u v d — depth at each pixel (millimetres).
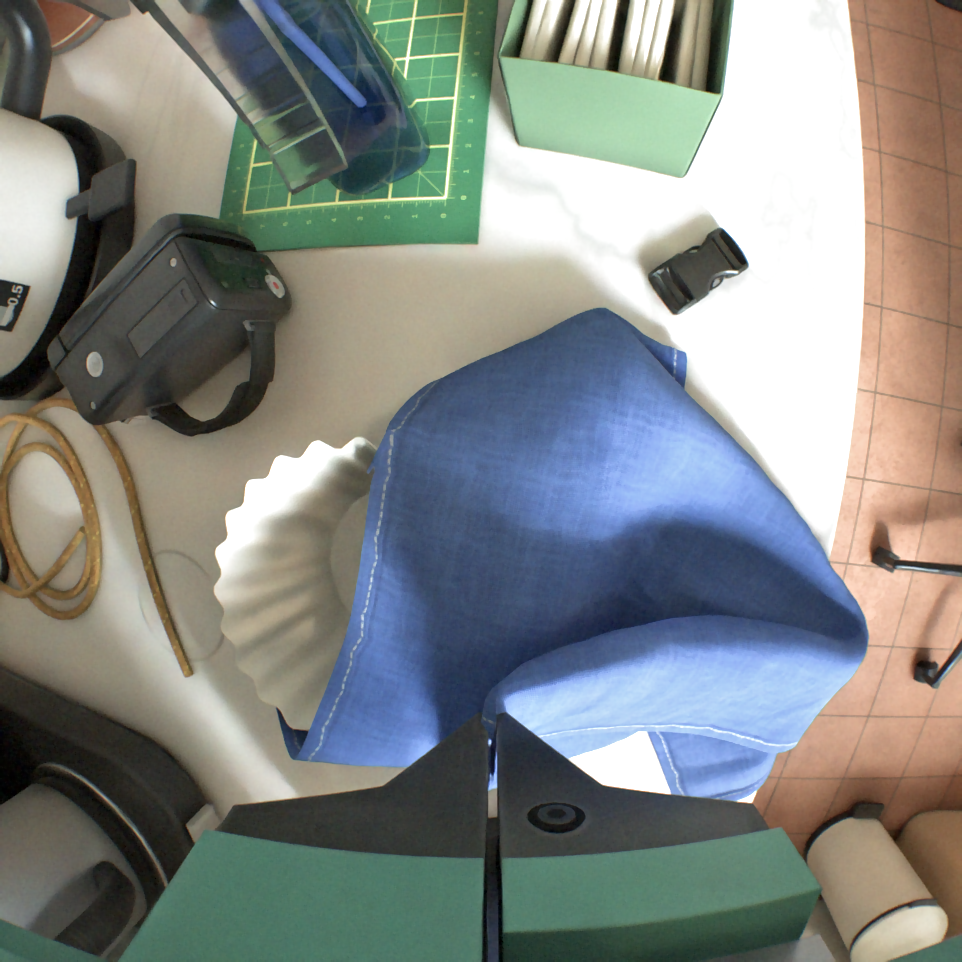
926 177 877
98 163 215
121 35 227
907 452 958
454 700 156
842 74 165
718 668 154
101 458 249
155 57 223
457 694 156
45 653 279
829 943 854
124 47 227
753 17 169
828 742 1044
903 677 995
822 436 185
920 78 842
